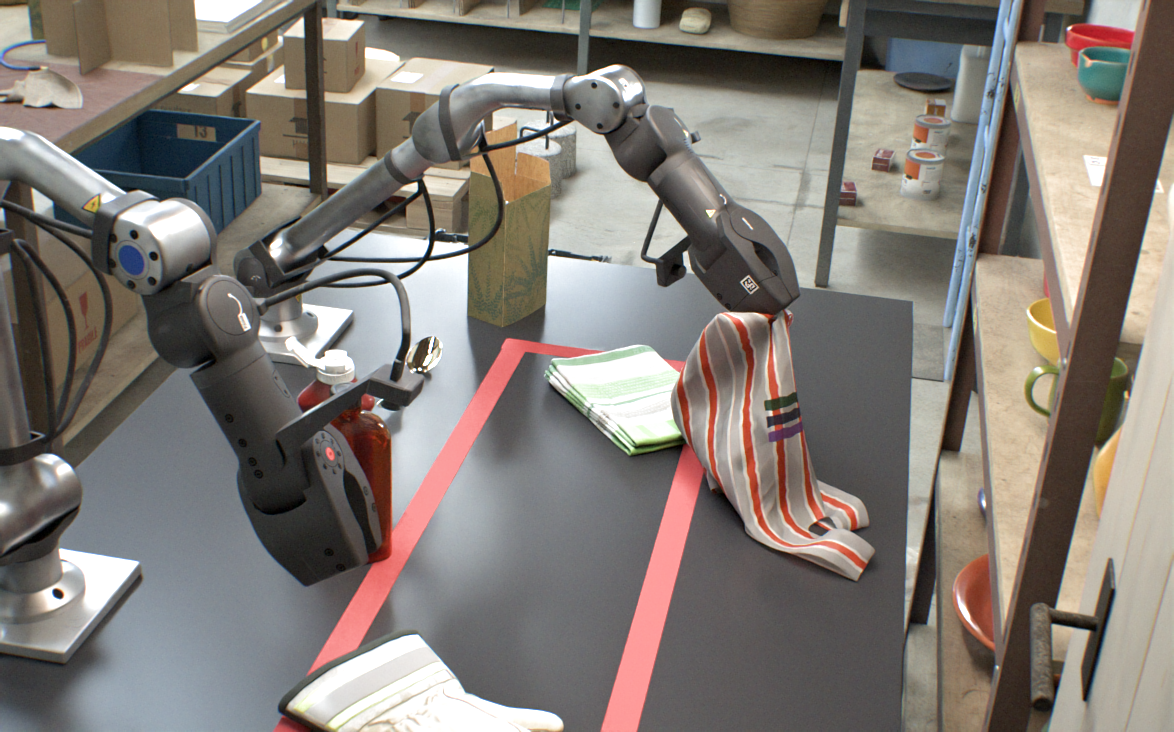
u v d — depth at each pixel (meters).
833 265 4.498
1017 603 1.408
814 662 1.503
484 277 2.144
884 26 4.200
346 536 1.265
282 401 1.263
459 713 1.366
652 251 4.526
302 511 1.265
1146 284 1.393
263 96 4.617
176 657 1.461
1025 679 1.443
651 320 2.206
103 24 3.152
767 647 1.521
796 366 2.094
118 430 1.845
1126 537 1.130
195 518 1.680
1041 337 1.947
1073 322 1.299
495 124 5.094
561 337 2.140
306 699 1.377
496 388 1.992
